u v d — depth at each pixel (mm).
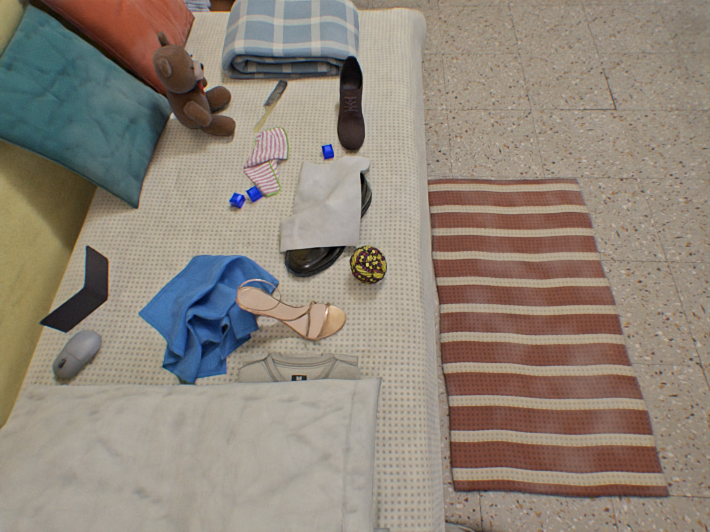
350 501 585
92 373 835
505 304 1474
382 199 993
